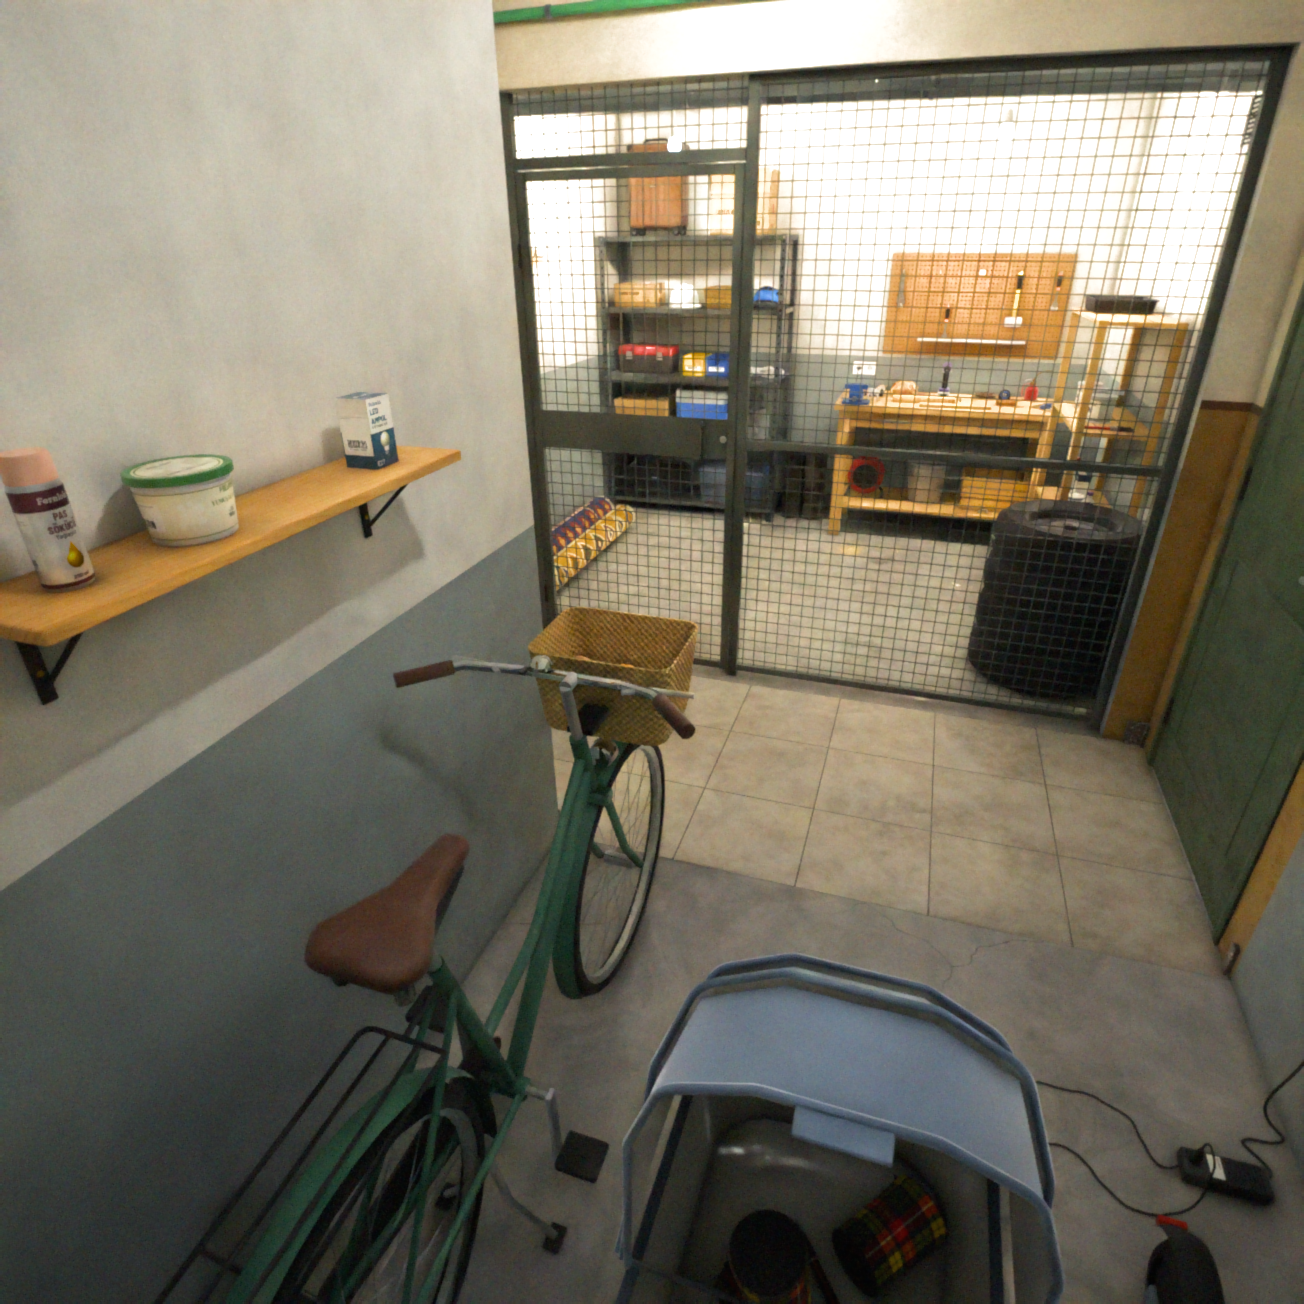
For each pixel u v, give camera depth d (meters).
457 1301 1.405
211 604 1.171
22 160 0.840
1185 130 3.632
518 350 1.939
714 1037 0.746
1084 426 3.458
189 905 1.207
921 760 3.025
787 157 4.980
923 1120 0.634
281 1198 1.509
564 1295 1.477
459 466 1.762
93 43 0.890
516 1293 1.480
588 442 3.345
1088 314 3.583
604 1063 1.911
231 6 1.051
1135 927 2.269
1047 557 3.149
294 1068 1.498
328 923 1.047
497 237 1.774
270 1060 1.429
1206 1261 1.306
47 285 0.885
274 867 1.375
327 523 1.385
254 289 1.163
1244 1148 1.698
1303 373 2.174
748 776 2.946
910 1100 0.655
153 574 0.897
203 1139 1.295
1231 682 2.374
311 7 1.180
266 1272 0.874
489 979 2.136
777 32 2.453
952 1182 1.019
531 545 2.157
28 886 0.961
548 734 2.449
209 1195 1.323
